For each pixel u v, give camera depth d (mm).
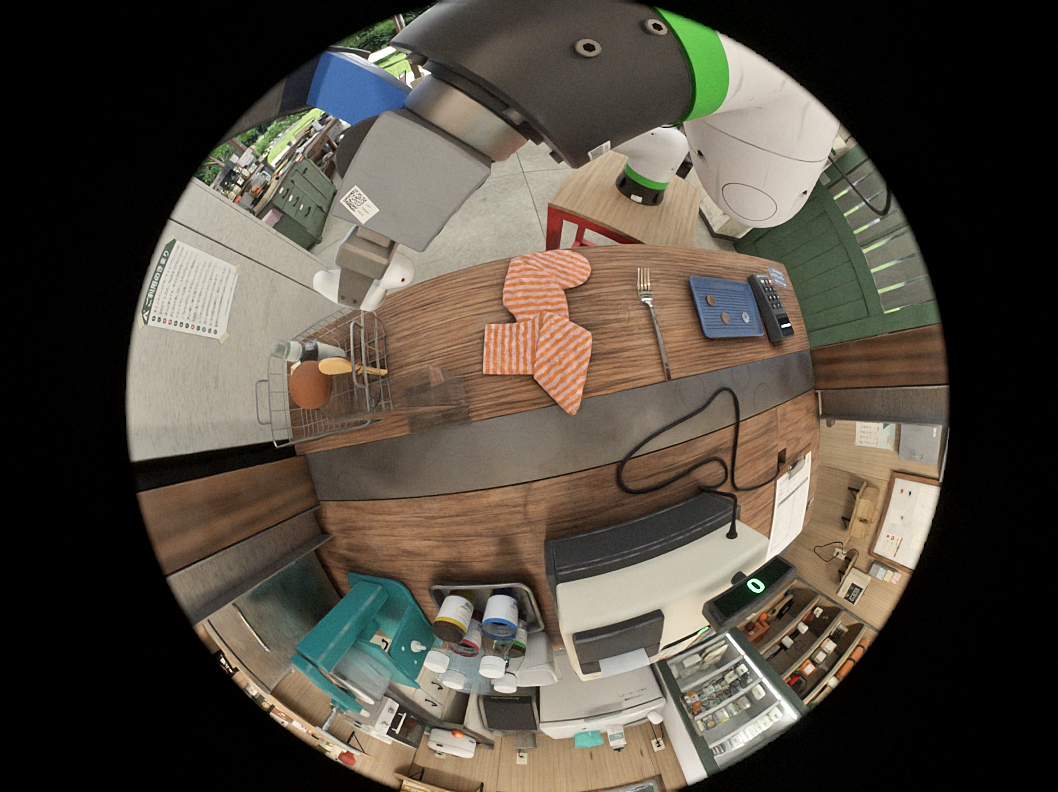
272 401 368
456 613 287
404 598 351
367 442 367
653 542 281
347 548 368
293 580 236
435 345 366
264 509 209
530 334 348
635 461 368
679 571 221
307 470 359
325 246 1268
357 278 77
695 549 249
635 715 418
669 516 331
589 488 368
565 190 487
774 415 368
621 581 242
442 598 356
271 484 246
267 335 347
